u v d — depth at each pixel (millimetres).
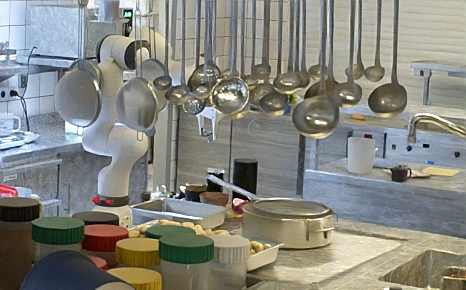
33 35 6720
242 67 3628
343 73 8628
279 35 3439
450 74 7777
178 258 1476
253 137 8114
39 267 1178
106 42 3947
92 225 1666
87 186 6512
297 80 3345
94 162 6545
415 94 8354
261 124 8069
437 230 5483
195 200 4540
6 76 6490
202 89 3512
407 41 8337
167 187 8418
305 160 7926
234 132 8188
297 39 3411
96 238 1606
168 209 4433
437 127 8039
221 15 8823
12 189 4004
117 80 3902
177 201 4415
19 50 6758
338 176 5716
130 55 3869
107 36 3974
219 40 8843
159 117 8339
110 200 3990
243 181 4542
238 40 8949
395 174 5587
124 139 3956
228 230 4250
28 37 6816
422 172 5828
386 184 5589
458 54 8148
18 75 6772
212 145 8295
